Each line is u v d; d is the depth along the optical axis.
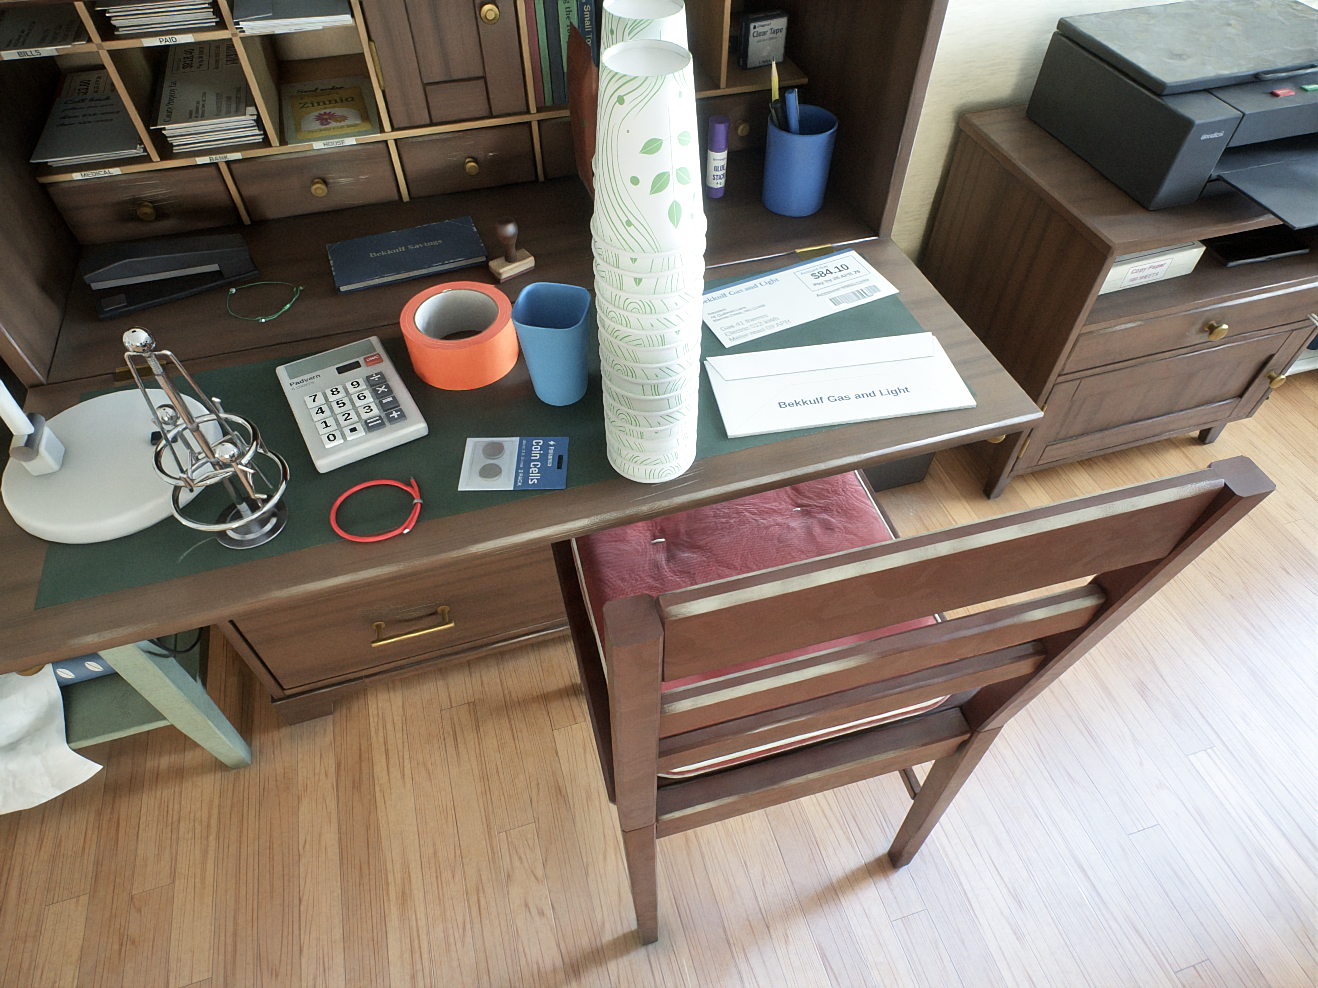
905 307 0.870
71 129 0.885
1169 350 1.429
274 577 0.640
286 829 1.233
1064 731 1.344
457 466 0.717
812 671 0.578
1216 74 1.165
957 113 1.466
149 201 0.908
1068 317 1.301
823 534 0.982
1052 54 1.330
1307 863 1.215
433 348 0.743
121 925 1.148
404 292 0.879
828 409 0.763
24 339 0.763
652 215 0.515
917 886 1.188
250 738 1.324
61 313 0.846
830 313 0.861
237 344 0.821
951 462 1.731
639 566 0.955
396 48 0.872
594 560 0.962
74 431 0.709
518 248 0.935
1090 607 0.622
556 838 1.227
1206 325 1.398
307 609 1.143
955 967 1.122
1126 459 1.741
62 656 0.608
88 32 0.784
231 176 0.917
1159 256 1.336
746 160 1.071
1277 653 1.442
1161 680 1.406
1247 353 1.507
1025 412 0.768
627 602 0.440
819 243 0.947
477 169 0.976
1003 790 1.280
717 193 1.005
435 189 0.995
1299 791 1.285
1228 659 1.434
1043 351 1.374
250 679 1.392
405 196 0.992
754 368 0.797
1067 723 1.353
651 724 0.541
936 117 1.459
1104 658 1.432
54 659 0.608
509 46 0.904
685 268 0.548
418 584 1.176
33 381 0.776
